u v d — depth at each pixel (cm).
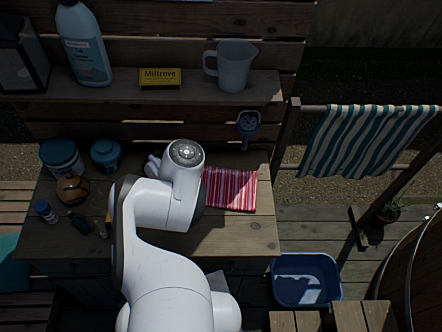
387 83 287.6
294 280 190.9
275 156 142.6
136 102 91.2
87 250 106.0
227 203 115.6
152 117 114.9
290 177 230.6
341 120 124.7
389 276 169.4
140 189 61.5
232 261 115.4
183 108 111.5
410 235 179.6
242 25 87.1
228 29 87.9
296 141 248.7
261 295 185.9
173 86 91.1
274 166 148.3
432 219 161.6
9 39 77.4
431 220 161.9
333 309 143.3
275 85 95.2
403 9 262.5
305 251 201.0
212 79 95.6
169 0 81.3
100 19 84.9
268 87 94.6
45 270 118.7
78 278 126.9
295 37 92.6
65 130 119.9
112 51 92.8
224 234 110.7
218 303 67.2
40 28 86.7
